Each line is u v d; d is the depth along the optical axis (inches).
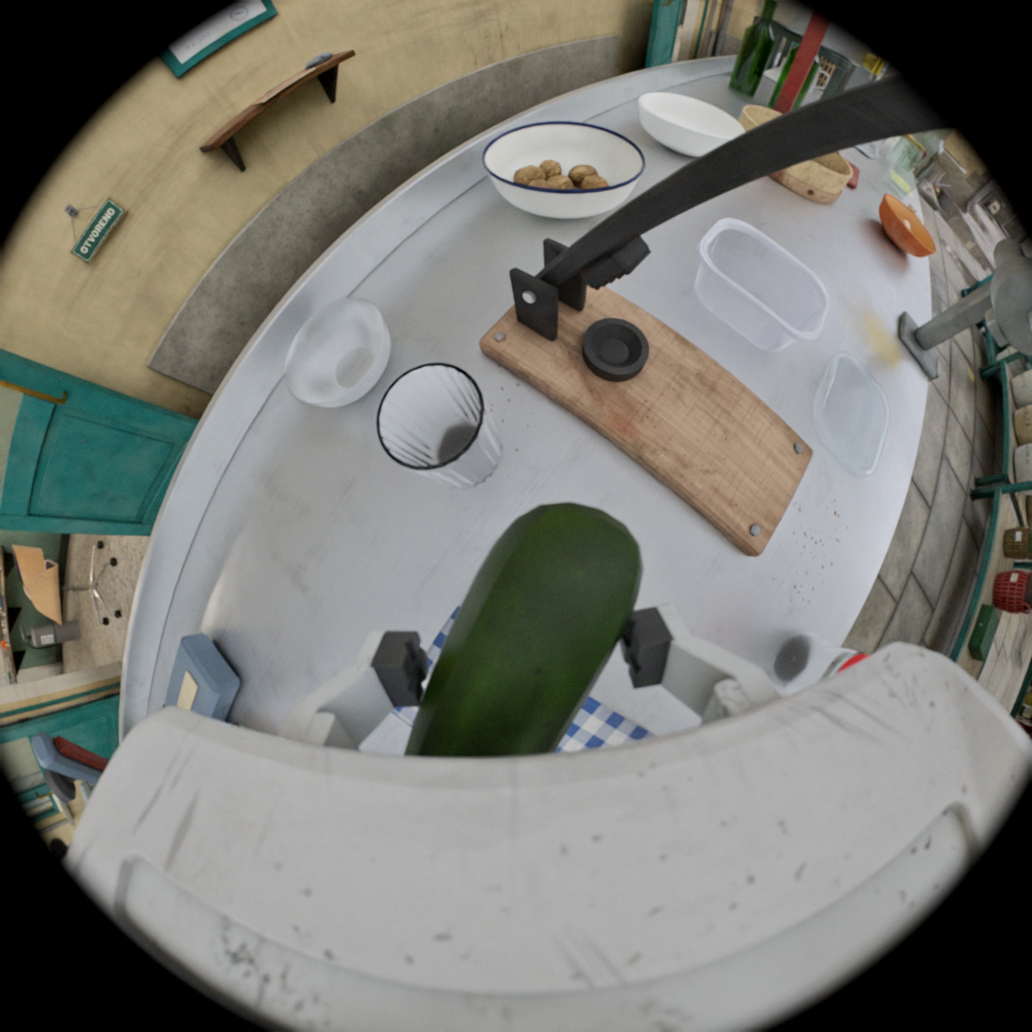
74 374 19.44
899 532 39.16
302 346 10.82
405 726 10.74
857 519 9.72
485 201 12.21
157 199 16.20
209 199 23.07
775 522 9.40
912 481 39.32
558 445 11.02
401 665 3.15
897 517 9.44
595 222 11.63
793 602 9.83
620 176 10.63
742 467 9.64
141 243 18.70
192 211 22.24
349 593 11.28
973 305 4.59
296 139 25.68
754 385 10.54
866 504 9.70
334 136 29.72
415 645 3.63
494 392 11.35
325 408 11.95
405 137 38.06
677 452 9.88
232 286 36.76
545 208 10.09
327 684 2.84
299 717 2.40
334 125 27.86
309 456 11.85
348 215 44.71
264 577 11.69
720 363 10.72
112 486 31.64
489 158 9.86
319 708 2.53
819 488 10.02
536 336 10.56
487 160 9.76
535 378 10.51
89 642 56.49
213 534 12.15
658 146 11.85
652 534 10.53
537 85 41.53
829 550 9.80
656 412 10.03
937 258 39.25
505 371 11.37
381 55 20.06
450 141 45.02
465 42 24.27
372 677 3.11
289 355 10.41
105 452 27.42
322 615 11.32
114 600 54.55
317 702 2.59
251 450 12.21
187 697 9.54
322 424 11.90
